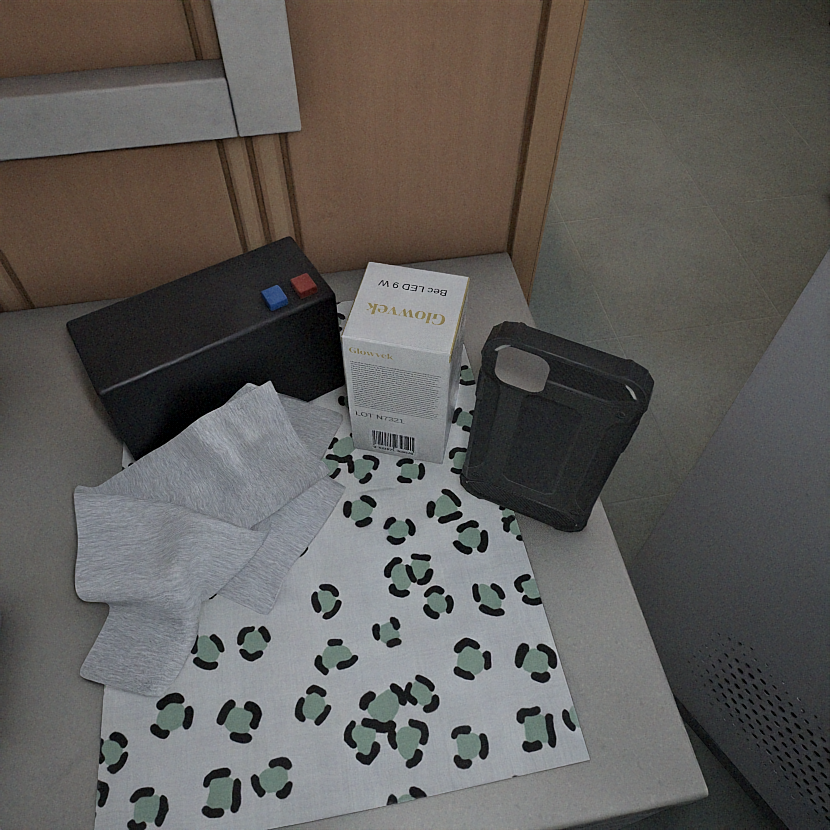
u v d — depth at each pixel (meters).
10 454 0.486
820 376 0.570
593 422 0.360
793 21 2.478
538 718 0.390
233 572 0.418
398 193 0.542
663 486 1.394
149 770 0.373
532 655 0.410
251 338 0.432
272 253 0.465
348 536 0.452
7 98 0.409
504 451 0.413
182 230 0.534
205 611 0.423
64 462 0.483
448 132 0.507
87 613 0.423
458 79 0.476
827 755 0.793
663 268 1.749
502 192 0.559
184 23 0.417
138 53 0.426
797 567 0.695
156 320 0.430
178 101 0.428
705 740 1.020
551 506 0.438
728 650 0.864
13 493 0.469
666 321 1.647
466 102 0.491
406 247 0.587
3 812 0.362
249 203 0.525
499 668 0.406
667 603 0.934
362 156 0.511
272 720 0.388
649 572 0.936
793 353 0.582
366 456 0.487
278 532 0.442
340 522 0.458
